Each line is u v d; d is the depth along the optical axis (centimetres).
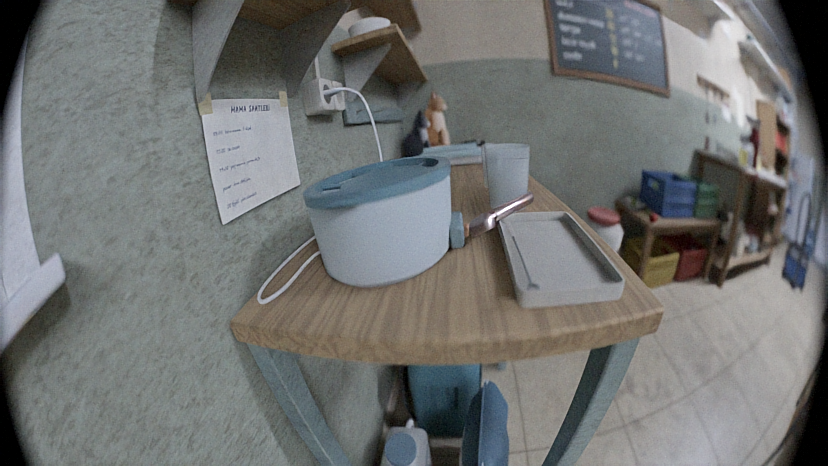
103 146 9.0
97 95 6.8
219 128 25.2
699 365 58.0
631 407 66.8
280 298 30.5
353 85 66.9
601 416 23.4
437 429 82.9
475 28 120.8
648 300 17.4
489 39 121.9
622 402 71.0
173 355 17.8
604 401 22.3
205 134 22.9
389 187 24.2
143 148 14.3
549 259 27.6
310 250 43.2
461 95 138.9
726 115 70.7
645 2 74.2
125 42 8.2
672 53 81.5
